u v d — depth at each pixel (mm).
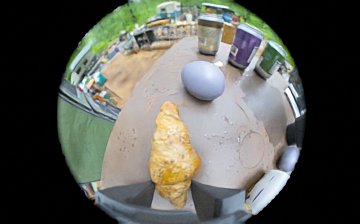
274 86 129
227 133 111
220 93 95
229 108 124
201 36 132
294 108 81
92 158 131
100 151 167
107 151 118
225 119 119
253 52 92
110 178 95
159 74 168
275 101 115
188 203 77
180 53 194
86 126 119
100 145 169
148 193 51
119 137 126
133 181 96
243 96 129
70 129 62
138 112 140
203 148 108
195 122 123
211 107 128
